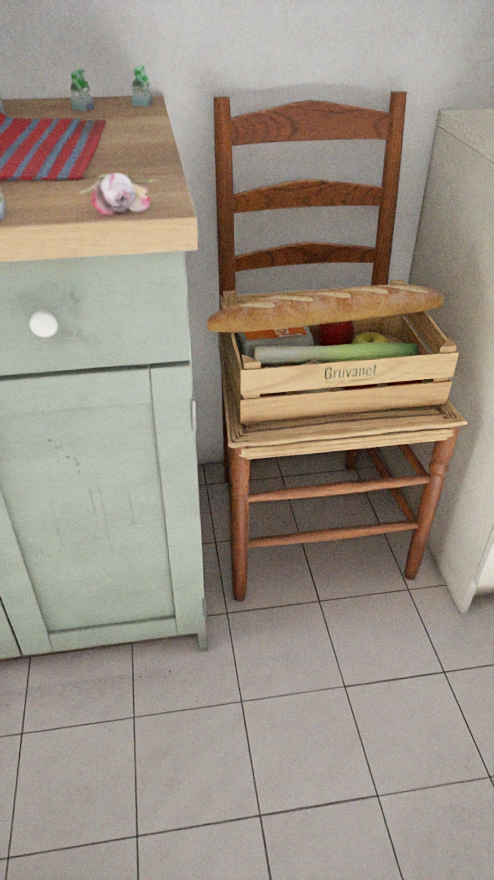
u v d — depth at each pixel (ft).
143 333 2.636
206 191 4.224
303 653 4.276
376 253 4.394
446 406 3.911
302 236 4.524
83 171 2.644
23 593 3.537
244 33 3.693
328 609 4.546
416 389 3.747
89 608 3.746
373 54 3.864
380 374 3.636
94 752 3.770
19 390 2.717
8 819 3.491
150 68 3.731
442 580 4.746
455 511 4.434
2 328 2.526
